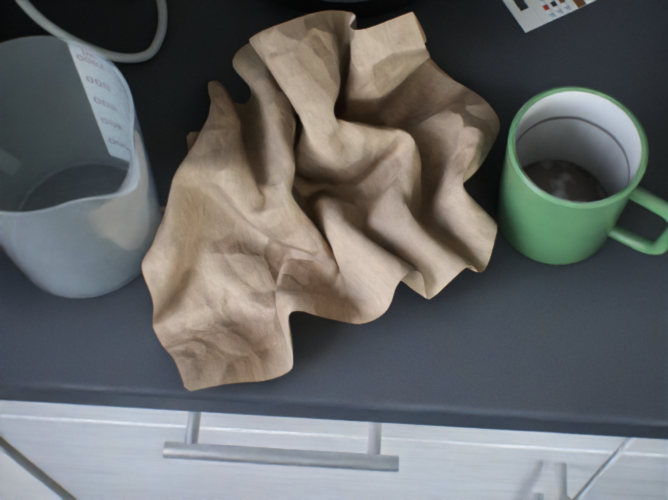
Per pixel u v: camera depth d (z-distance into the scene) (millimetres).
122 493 1221
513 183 717
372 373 749
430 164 800
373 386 745
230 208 768
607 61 851
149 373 749
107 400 761
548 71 848
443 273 727
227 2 874
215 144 750
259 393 743
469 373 749
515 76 846
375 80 768
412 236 733
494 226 744
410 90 828
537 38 860
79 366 751
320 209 767
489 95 839
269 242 779
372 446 842
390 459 836
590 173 803
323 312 715
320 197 778
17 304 769
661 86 842
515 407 739
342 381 747
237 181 744
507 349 756
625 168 747
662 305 769
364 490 1126
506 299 771
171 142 822
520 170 700
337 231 745
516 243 775
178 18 868
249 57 787
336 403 741
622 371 749
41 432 979
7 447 1040
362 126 762
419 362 752
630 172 733
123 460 1064
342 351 755
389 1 855
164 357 754
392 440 929
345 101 785
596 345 757
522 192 710
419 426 881
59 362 752
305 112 749
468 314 766
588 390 744
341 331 761
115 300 771
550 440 897
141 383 746
